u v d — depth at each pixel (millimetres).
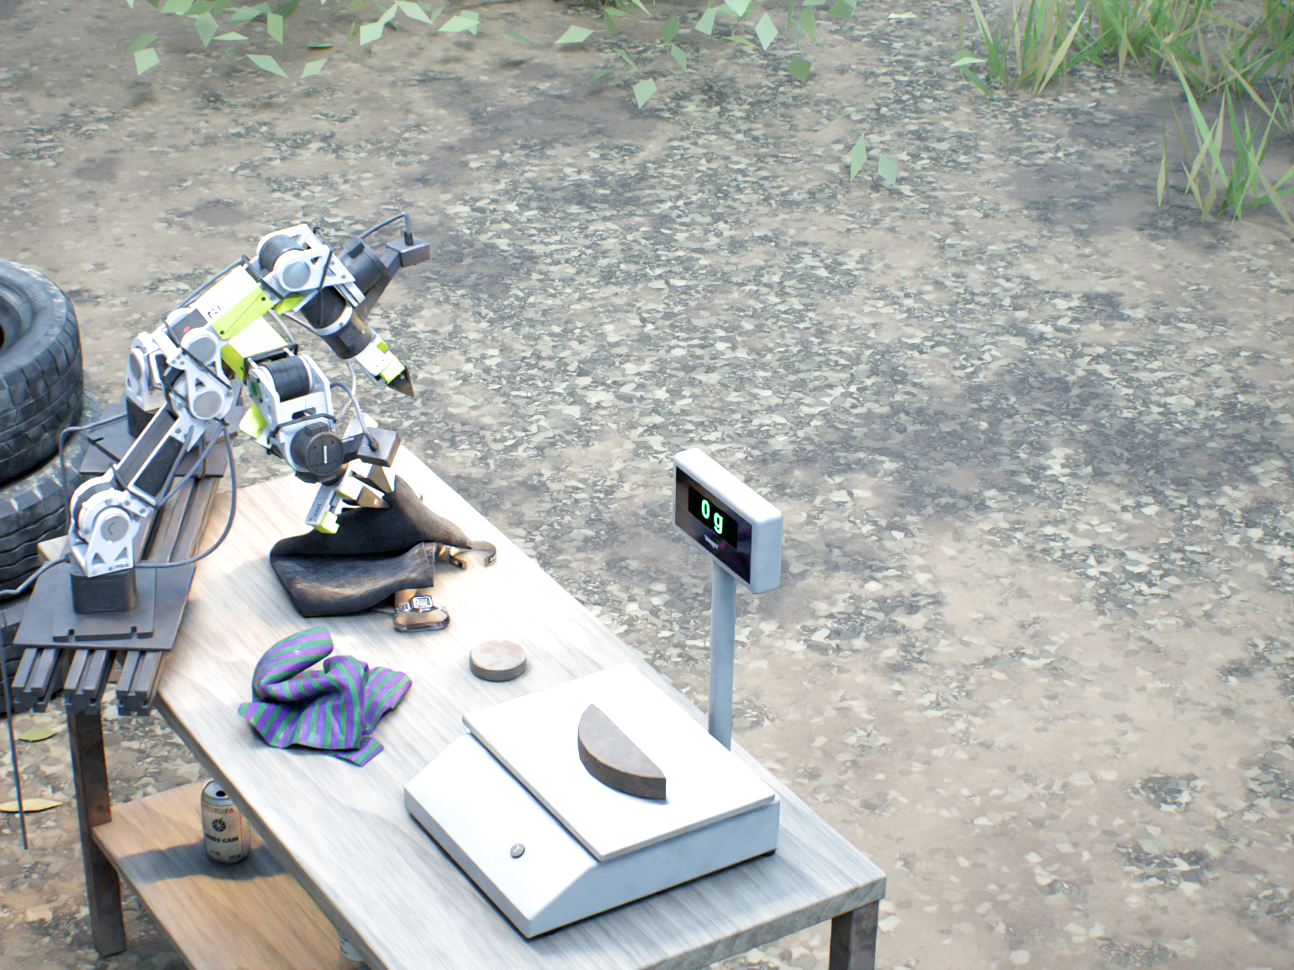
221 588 3780
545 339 6042
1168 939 4272
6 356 4626
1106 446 5665
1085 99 7338
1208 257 6480
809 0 6730
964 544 5316
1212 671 4939
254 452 5584
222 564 3834
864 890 3241
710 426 5710
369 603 3705
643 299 6223
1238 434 5720
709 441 5655
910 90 7362
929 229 6581
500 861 3177
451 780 3292
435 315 6136
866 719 4797
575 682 3405
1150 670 4940
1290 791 4618
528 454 5595
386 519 3775
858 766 4674
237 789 3380
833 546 5302
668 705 3364
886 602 5130
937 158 6960
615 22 7773
